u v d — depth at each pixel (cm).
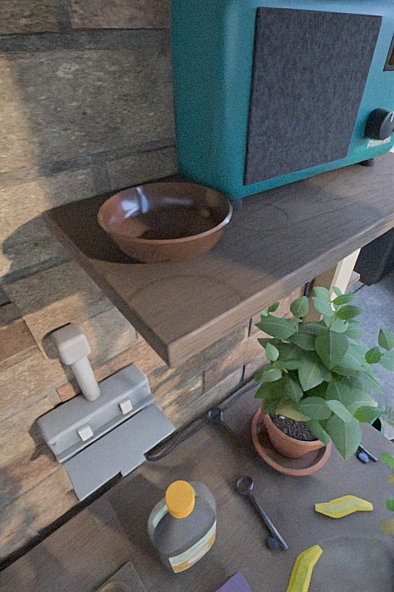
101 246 23.3
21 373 35.4
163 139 32.5
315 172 30.1
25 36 21.6
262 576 49.1
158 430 42.8
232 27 18.5
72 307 35.2
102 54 24.8
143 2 24.7
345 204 29.4
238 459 62.5
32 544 55.0
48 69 23.1
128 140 29.7
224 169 24.0
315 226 26.1
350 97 26.6
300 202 29.5
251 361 75.9
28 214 27.4
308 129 25.7
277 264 21.9
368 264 237.3
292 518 55.1
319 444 52.4
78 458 39.8
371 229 26.4
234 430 67.0
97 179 30.2
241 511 55.8
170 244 18.3
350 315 40.7
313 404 42.8
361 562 50.5
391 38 26.0
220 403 77.2
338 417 39.5
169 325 17.4
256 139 23.1
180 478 59.7
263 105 21.8
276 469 58.7
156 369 52.7
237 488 57.9
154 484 58.8
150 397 46.0
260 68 20.1
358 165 37.7
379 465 61.9
